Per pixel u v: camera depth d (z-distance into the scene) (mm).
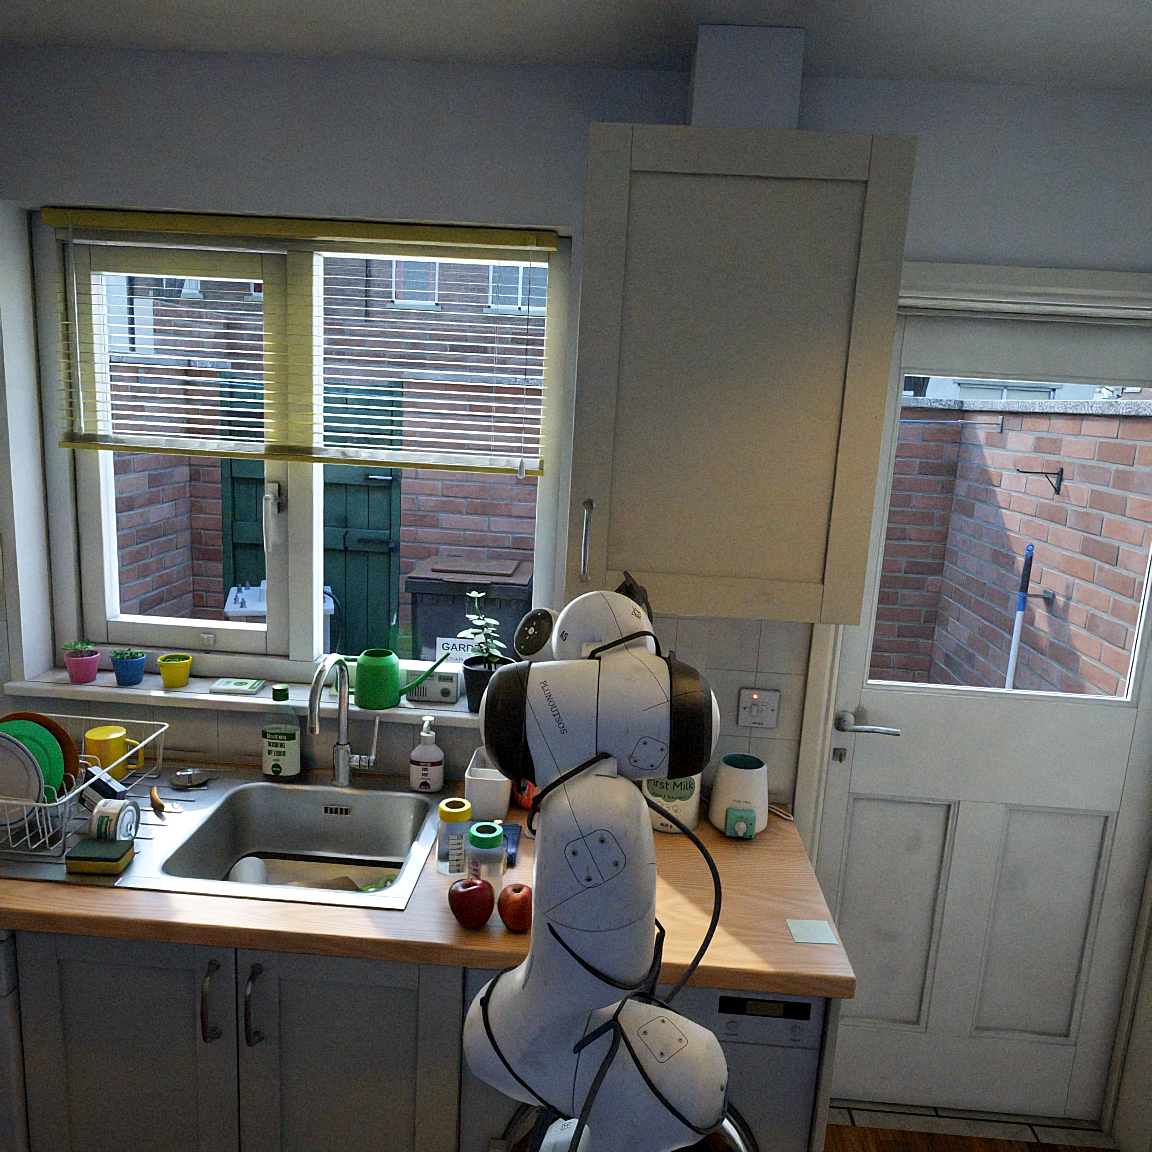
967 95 1720
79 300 2014
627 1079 794
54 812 1778
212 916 1469
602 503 1543
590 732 776
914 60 1621
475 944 1433
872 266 1448
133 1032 1544
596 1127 811
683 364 1500
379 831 1950
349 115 1786
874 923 2261
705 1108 787
